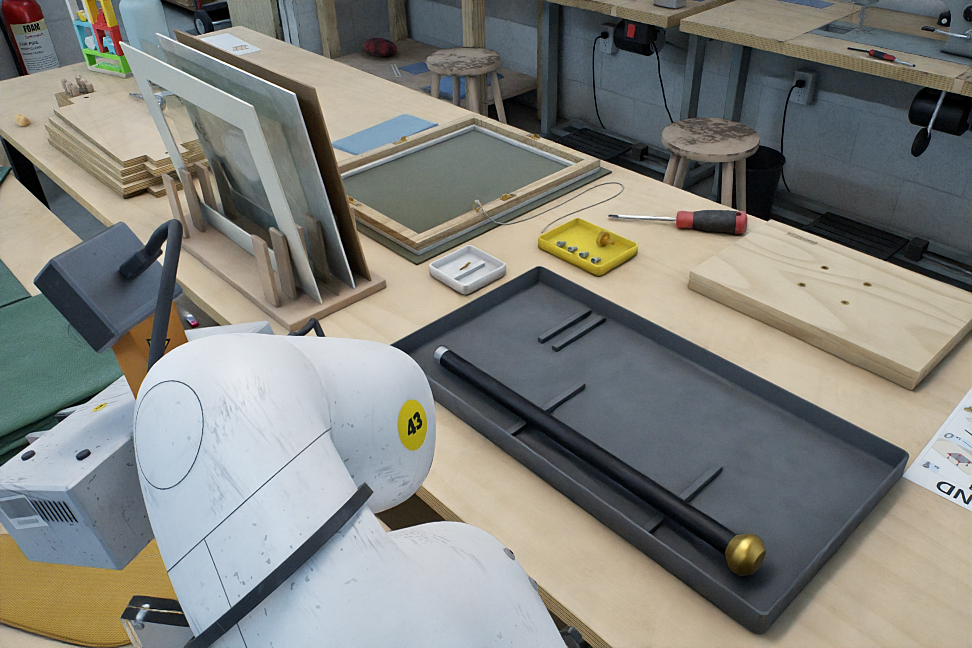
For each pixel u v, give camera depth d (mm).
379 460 311
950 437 827
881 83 2787
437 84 3228
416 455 327
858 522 727
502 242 1186
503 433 813
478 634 262
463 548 292
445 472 808
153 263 364
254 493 253
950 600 671
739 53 2830
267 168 920
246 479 256
